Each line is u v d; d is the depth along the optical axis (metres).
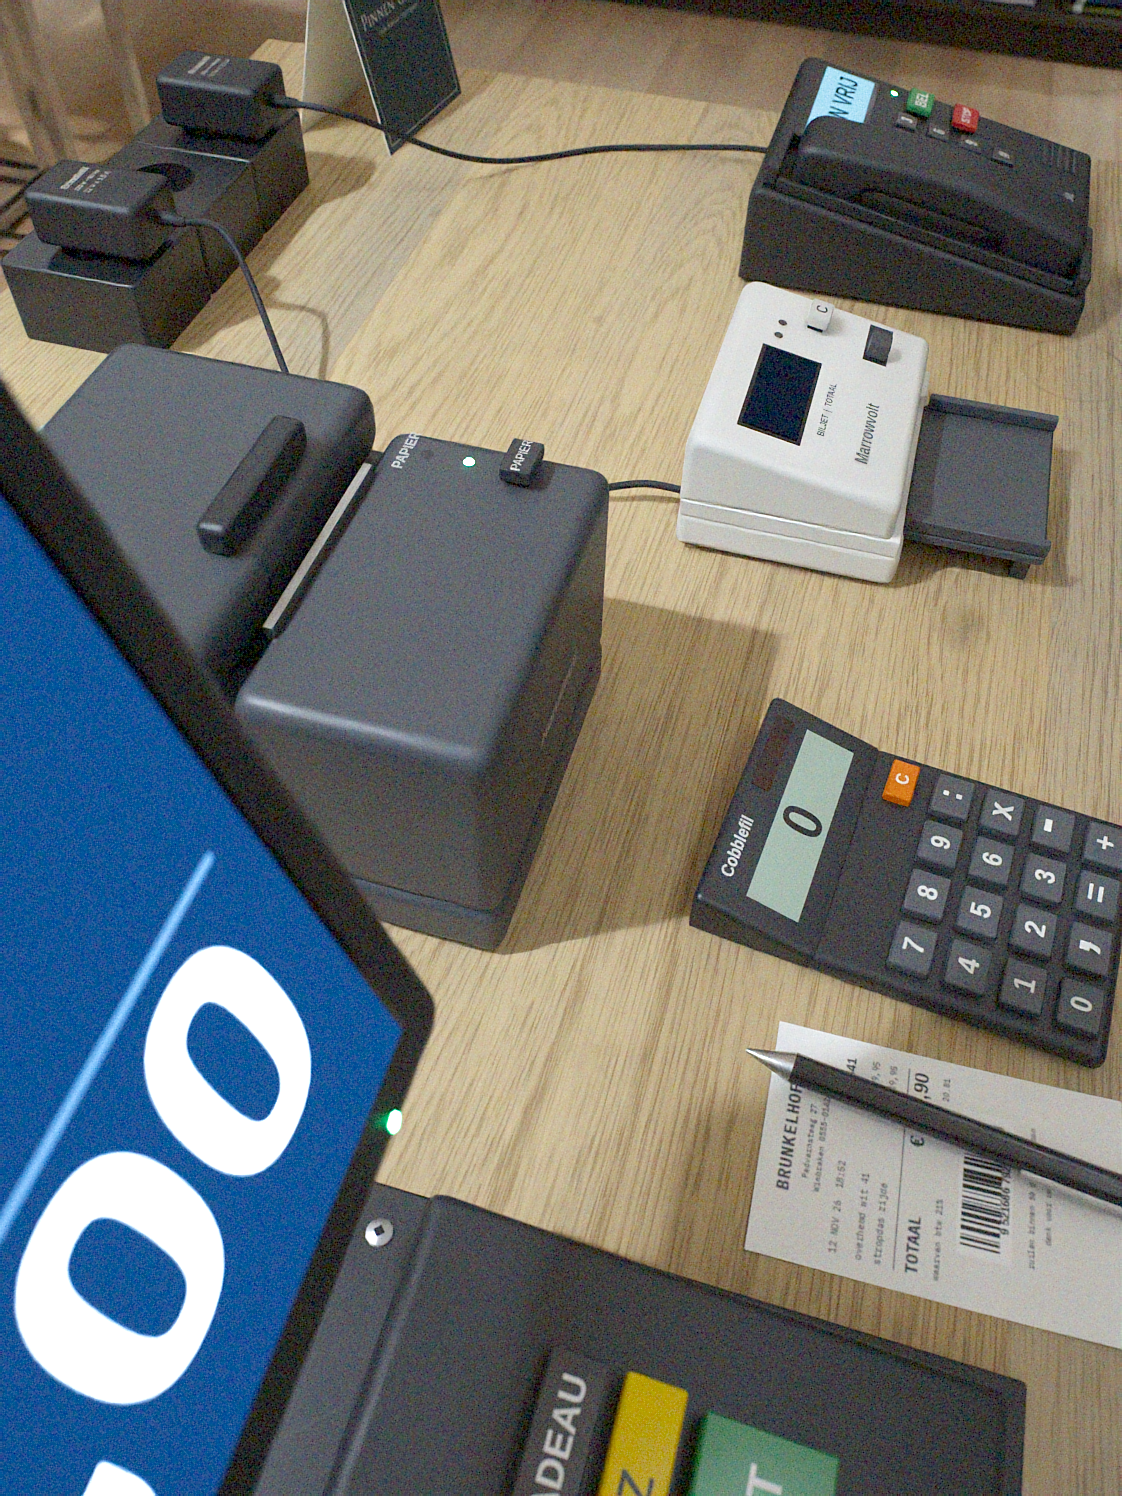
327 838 0.413
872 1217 0.391
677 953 0.450
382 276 0.730
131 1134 0.181
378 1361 0.318
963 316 0.712
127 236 0.631
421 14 0.826
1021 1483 0.342
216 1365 0.201
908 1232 0.388
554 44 3.152
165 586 0.375
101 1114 0.176
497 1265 0.335
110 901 0.176
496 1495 0.303
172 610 0.368
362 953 0.240
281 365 0.629
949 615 0.560
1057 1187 0.390
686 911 0.461
